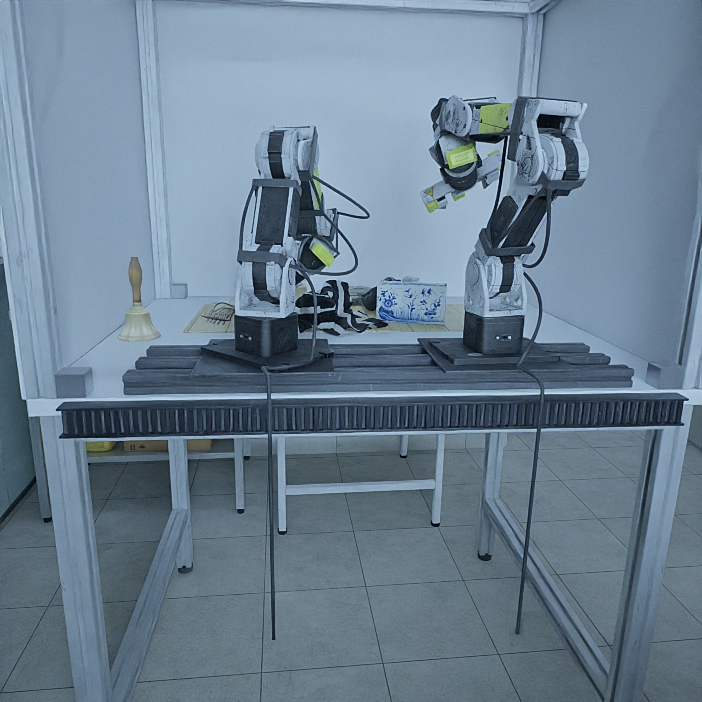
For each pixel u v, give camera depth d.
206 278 1.642
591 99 1.273
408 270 1.689
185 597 1.706
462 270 1.703
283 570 1.835
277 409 0.837
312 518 2.130
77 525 0.895
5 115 0.742
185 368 0.928
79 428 0.815
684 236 0.973
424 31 1.531
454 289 1.715
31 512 2.138
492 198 1.658
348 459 2.606
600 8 1.233
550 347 1.047
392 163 1.609
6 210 0.762
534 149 0.780
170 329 1.258
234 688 1.397
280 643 1.539
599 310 1.246
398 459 2.615
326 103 1.554
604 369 0.913
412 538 2.017
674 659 1.508
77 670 0.960
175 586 1.753
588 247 1.291
